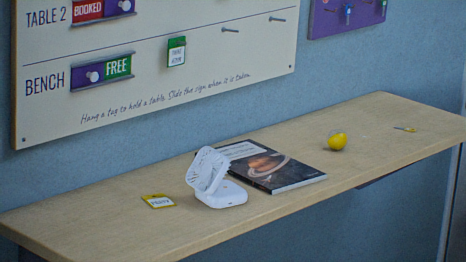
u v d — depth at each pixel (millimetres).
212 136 2770
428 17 3348
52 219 2319
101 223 2317
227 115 2790
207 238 2296
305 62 2965
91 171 2499
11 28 2218
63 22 2293
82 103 2392
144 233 2288
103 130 2491
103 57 2395
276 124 2926
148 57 2500
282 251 3125
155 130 2614
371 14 3091
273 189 2509
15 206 2364
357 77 3161
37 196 2401
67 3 2287
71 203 2397
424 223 3674
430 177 3620
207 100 2720
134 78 2486
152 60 2512
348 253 3382
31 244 2236
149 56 2501
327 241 3279
